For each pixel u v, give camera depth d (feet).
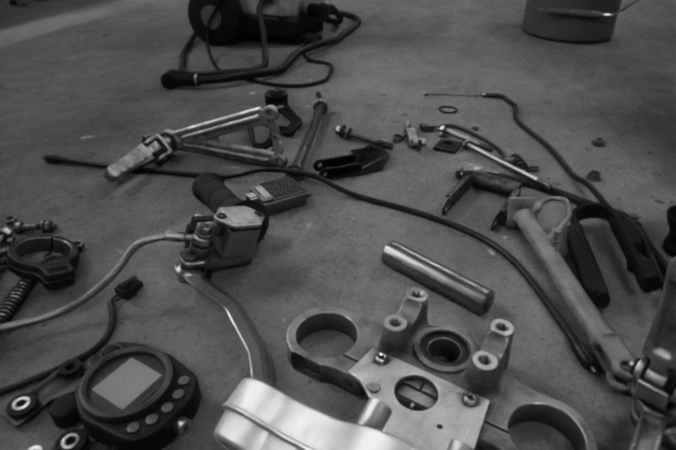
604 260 1.791
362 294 1.633
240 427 0.979
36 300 1.595
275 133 2.307
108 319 1.526
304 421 0.948
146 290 1.642
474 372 1.182
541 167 2.416
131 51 4.245
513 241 1.890
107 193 2.182
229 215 1.594
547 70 3.820
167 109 3.056
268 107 2.240
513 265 1.755
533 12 4.690
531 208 1.935
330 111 3.031
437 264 1.635
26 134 2.736
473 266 1.760
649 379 1.152
